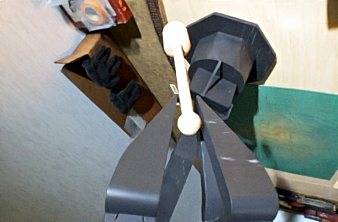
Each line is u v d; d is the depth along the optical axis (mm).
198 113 135
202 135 130
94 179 752
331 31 355
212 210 117
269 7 381
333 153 664
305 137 665
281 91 547
